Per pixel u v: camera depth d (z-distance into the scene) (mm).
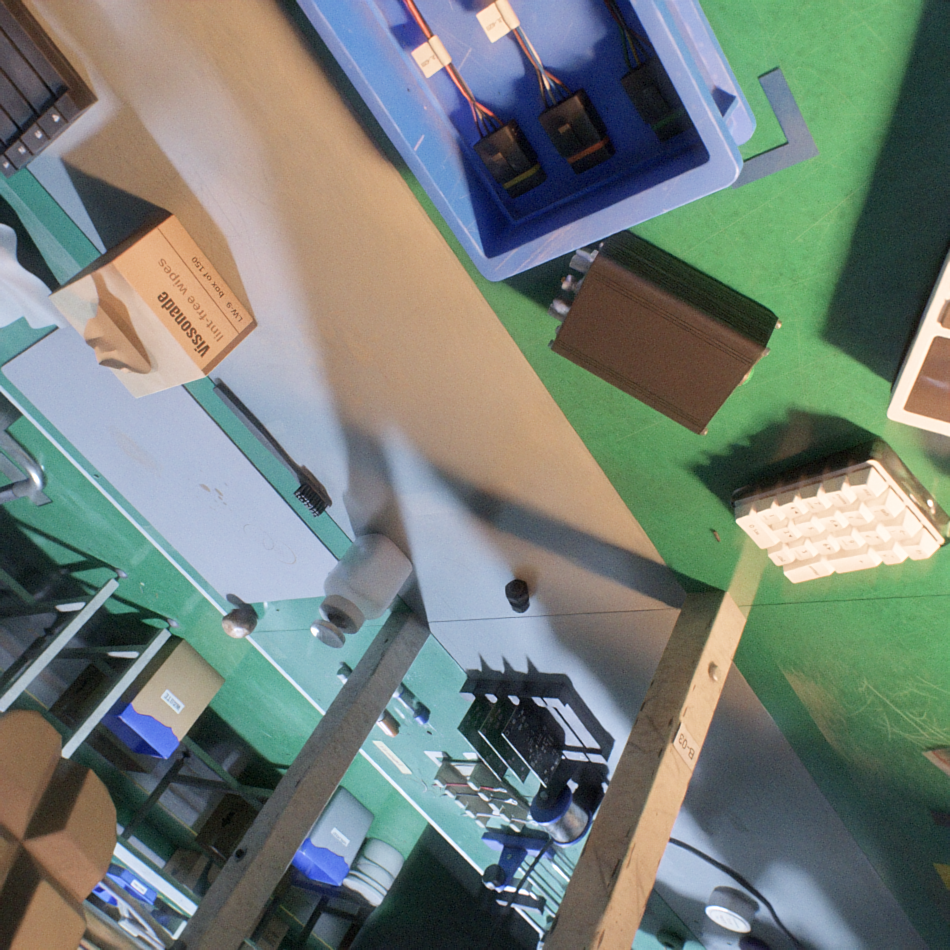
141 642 4163
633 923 609
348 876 4444
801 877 1044
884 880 961
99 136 733
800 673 788
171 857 7149
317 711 3725
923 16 418
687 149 497
